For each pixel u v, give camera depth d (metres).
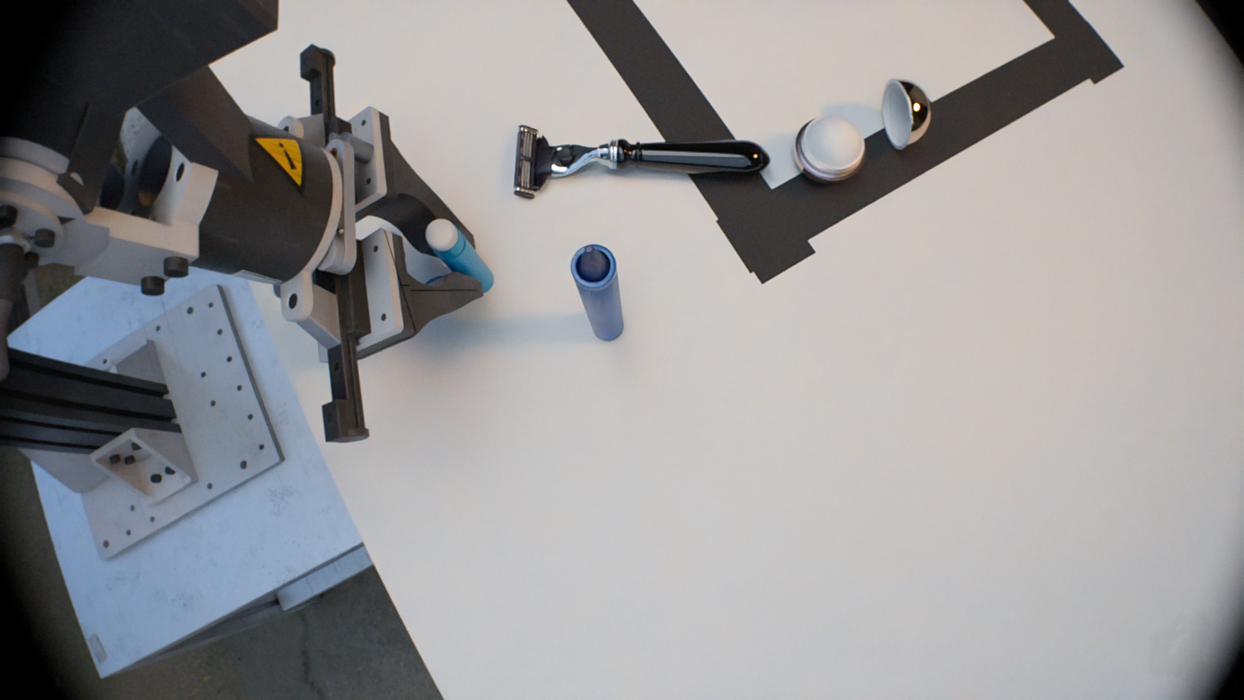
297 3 0.370
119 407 0.505
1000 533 0.296
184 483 0.559
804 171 0.323
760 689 0.283
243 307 0.618
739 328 0.320
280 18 0.367
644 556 0.297
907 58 0.355
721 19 0.361
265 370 0.603
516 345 0.319
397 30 0.363
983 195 0.335
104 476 0.563
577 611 0.291
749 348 0.318
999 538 0.296
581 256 0.228
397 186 0.256
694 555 0.296
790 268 0.327
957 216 0.333
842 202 0.334
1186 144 0.344
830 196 0.335
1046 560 0.293
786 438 0.308
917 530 0.298
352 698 0.966
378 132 0.240
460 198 0.337
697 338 0.319
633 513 0.301
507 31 0.361
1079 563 0.292
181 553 0.564
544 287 0.326
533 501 0.303
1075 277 0.325
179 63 0.100
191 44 0.097
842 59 0.355
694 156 0.319
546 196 0.337
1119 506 0.298
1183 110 0.349
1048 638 0.285
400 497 0.303
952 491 0.301
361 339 0.225
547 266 0.328
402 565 0.296
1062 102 0.349
